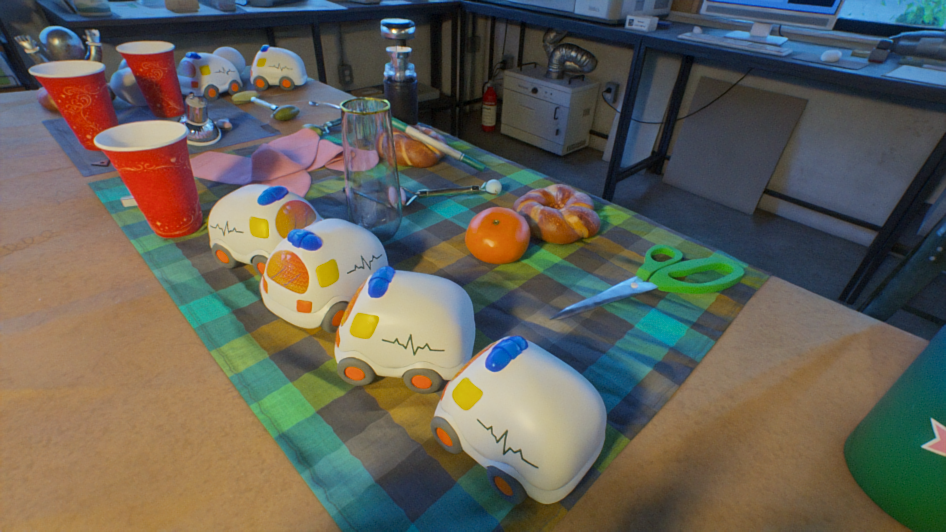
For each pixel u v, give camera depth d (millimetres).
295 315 397
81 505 284
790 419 364
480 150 775
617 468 322
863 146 2233
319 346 399
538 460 271
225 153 710
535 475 275
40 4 1905
